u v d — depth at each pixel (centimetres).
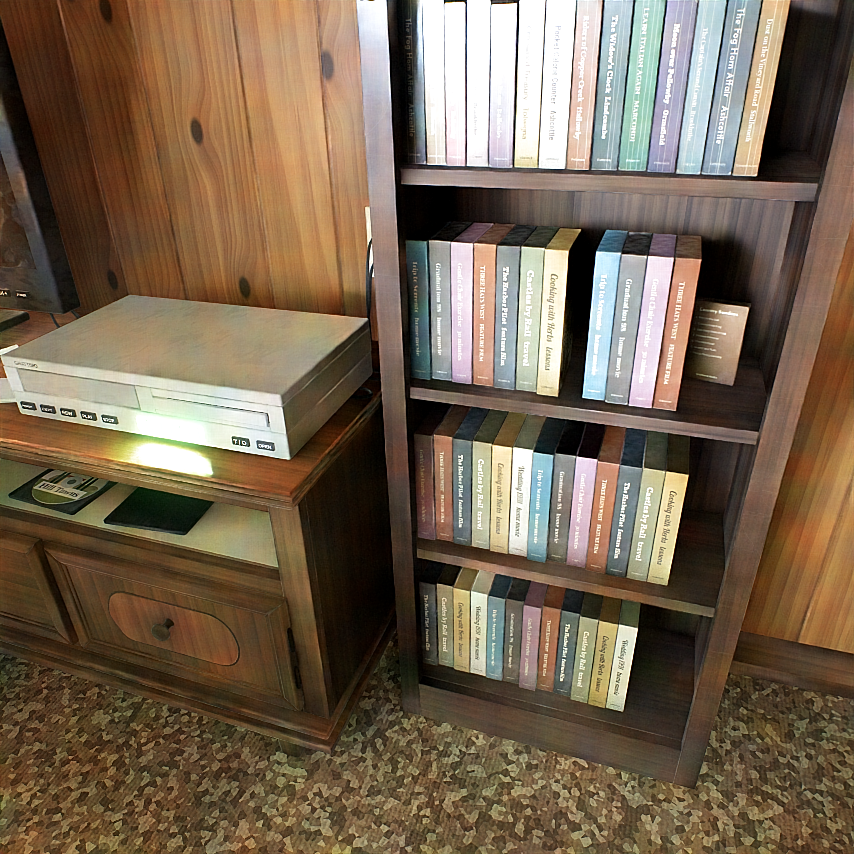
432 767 113.8
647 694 115.2
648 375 83.8
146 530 101.9
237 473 82.8
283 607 92.2
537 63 71.7
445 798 109.0
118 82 114.0
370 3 69.3
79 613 108.9
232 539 99.6
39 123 122.8
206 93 110.0
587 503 96.1
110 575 101.0
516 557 104.1
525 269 82.8
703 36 65.6
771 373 87.2
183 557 96.4
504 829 104.5
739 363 96.7
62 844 103.7
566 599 108.6
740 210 90.2
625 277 79.1
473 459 98.7
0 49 91.3
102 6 108.5
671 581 98.8
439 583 112.4
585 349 102.2
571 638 108.7
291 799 109.4
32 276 105.9
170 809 108.3
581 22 68.6
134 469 85.1
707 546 105.3
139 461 85.7
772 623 123.9
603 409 85.8
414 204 89.1
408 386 91.5
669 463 91.0
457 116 76.4
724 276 94.7
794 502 111.4
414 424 101.8
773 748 115.2
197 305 107.2
